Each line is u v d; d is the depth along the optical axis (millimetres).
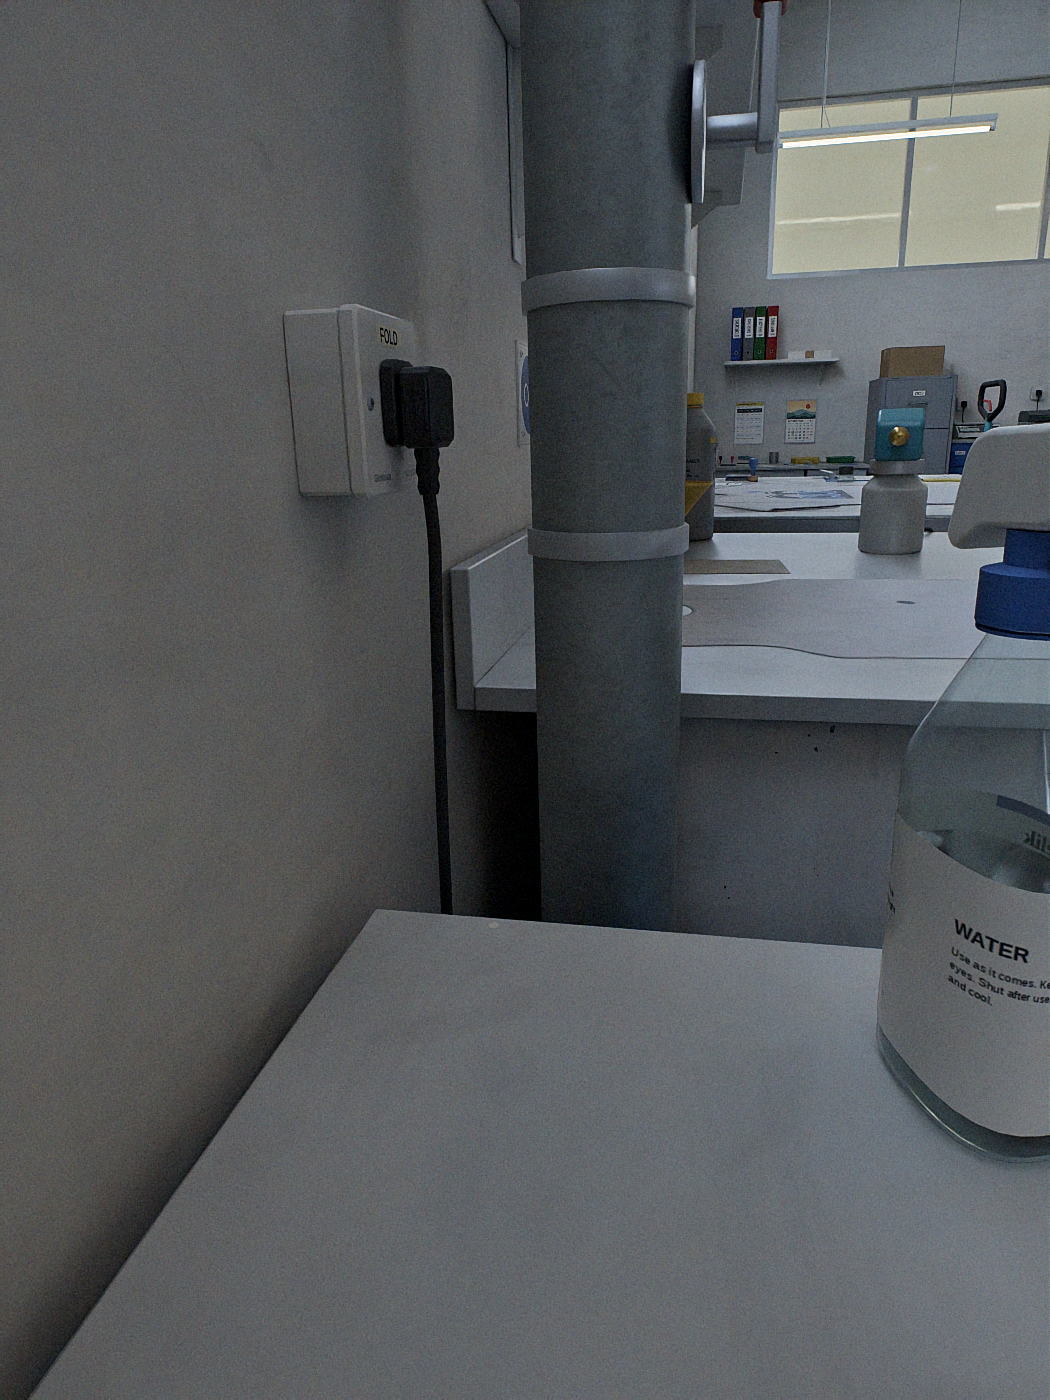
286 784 438
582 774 578
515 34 798
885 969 359
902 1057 347
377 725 555
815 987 417
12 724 264
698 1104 347
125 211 307
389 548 566
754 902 748
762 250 6659
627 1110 345
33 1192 279
